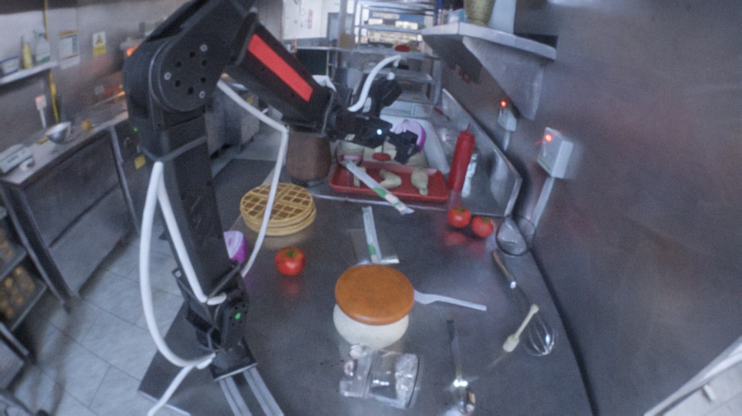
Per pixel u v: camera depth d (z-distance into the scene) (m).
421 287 0.559
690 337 0.174
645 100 0.300
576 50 0.486
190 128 0.212
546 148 0.591
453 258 0.637
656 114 0.279
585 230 0.471
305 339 0.440
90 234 1.279
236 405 0.308
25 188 0.760
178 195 0.221
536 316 0.469
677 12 0.185
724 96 0.145
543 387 0.361
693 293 0.189
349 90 0.439
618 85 0.365
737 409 0.536
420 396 0.366
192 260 0.256
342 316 0.433
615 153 0.390
